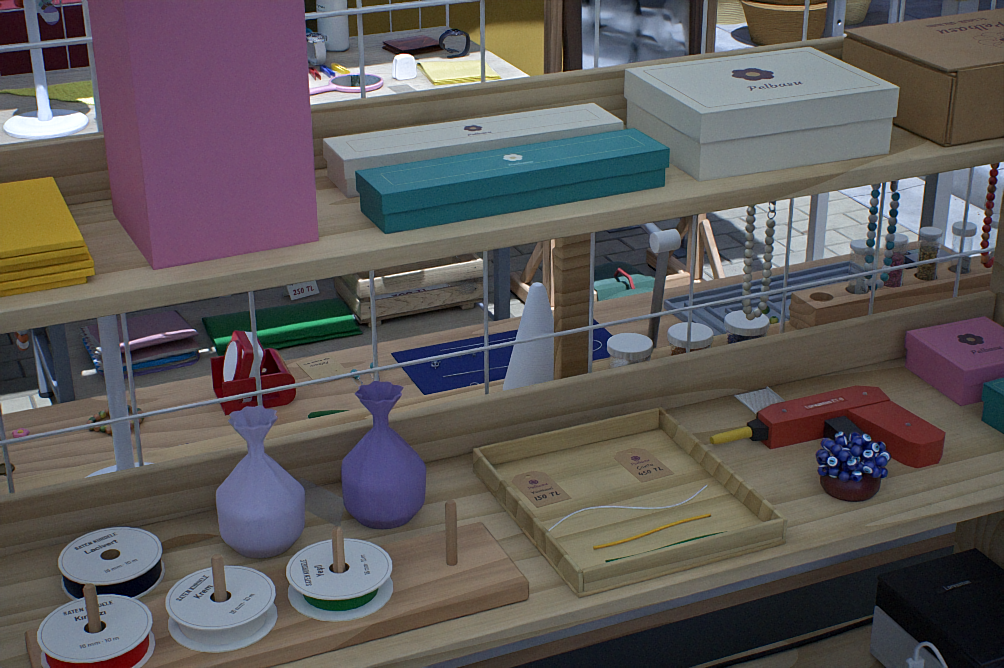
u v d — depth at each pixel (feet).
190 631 3.321
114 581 3.524
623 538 3.756
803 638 5.037
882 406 4.223
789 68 3.809
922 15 20.790
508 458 4.084
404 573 3.558
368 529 3.824
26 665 3.348
